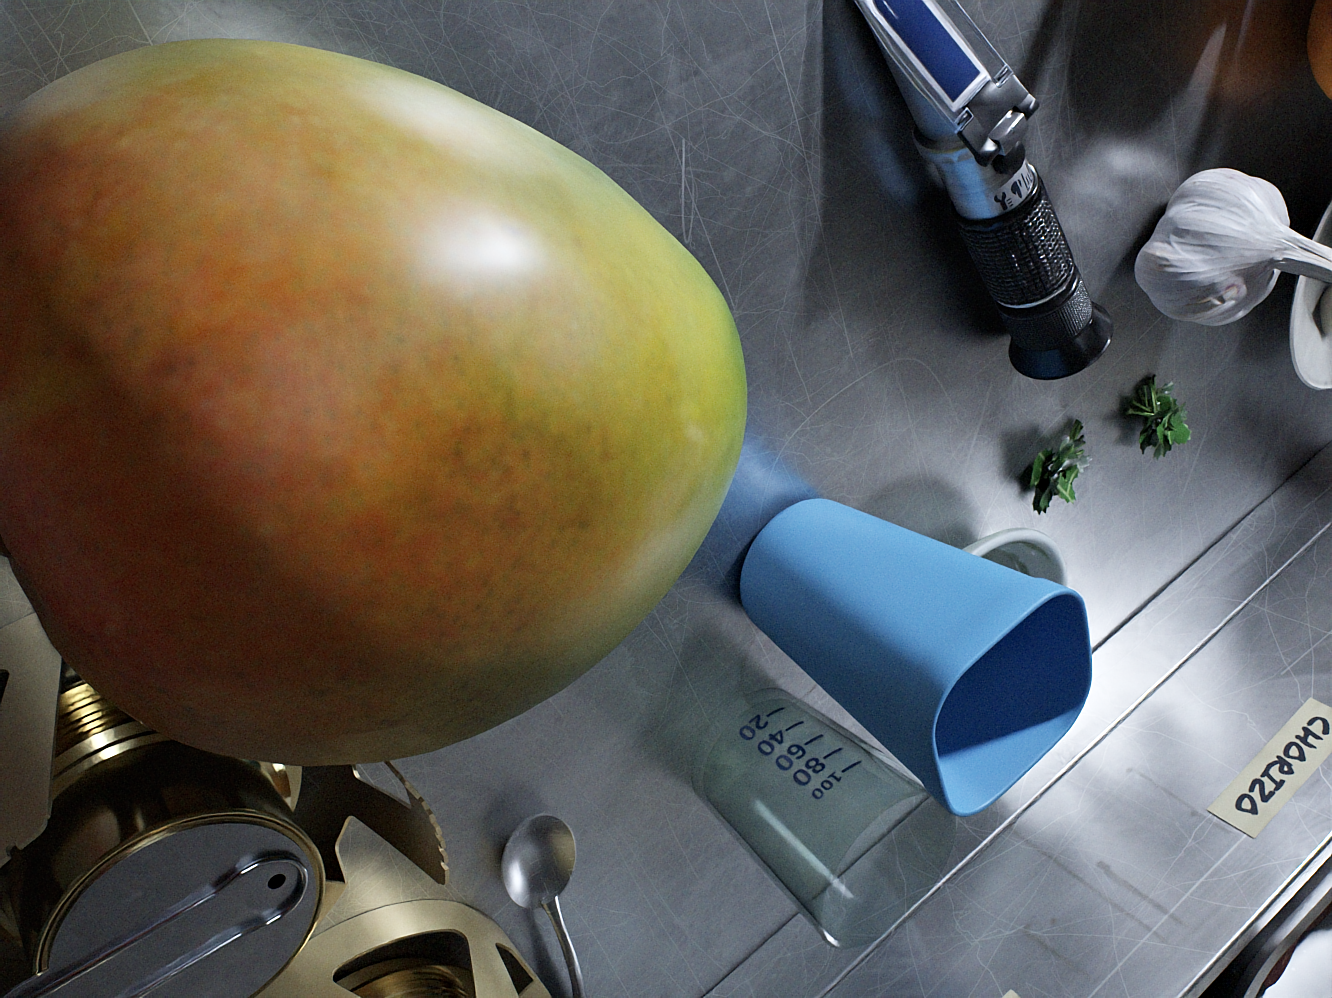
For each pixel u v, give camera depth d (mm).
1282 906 467
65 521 170
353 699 193
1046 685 373
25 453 168
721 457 232
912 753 340
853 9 335
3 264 167
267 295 167
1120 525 537
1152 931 461
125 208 167
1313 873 497
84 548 171
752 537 397
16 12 222
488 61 279
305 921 274
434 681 198
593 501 200
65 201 167
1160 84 428
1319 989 589
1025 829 508
